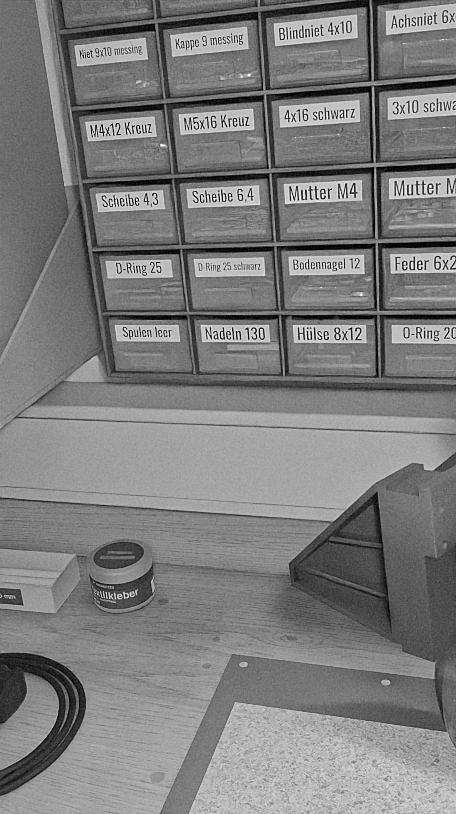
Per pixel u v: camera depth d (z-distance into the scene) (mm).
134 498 868
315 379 671
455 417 739
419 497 304
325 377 668
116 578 854
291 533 886
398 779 637
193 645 814
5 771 680
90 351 841
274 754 671
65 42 634
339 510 804
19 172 744
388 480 318
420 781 634
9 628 866
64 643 835
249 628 830
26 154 754
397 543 317
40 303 748
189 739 701
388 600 358
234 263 655
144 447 841
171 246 663
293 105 598
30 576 934
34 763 686
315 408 786
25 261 758
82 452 866
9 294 735
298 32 578
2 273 724
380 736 679
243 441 806
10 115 728
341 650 787
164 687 763
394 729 684
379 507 318
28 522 986
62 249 782
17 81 737
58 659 813
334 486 795
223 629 833
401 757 657
